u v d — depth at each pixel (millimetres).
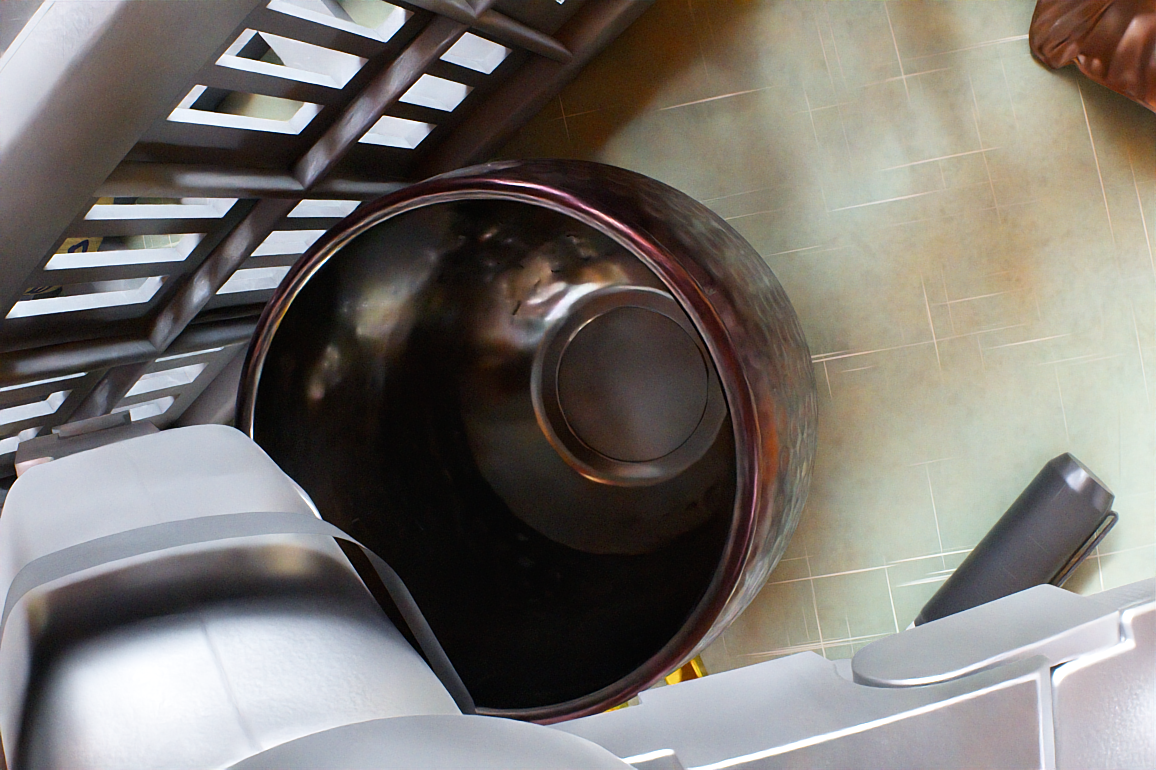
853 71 280
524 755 79
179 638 103
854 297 285
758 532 199
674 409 297
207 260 233
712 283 197
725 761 109
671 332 296
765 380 198
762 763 109
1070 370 274
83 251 314
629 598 276
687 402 297
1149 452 271
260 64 194
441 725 84
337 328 251
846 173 283
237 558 113
